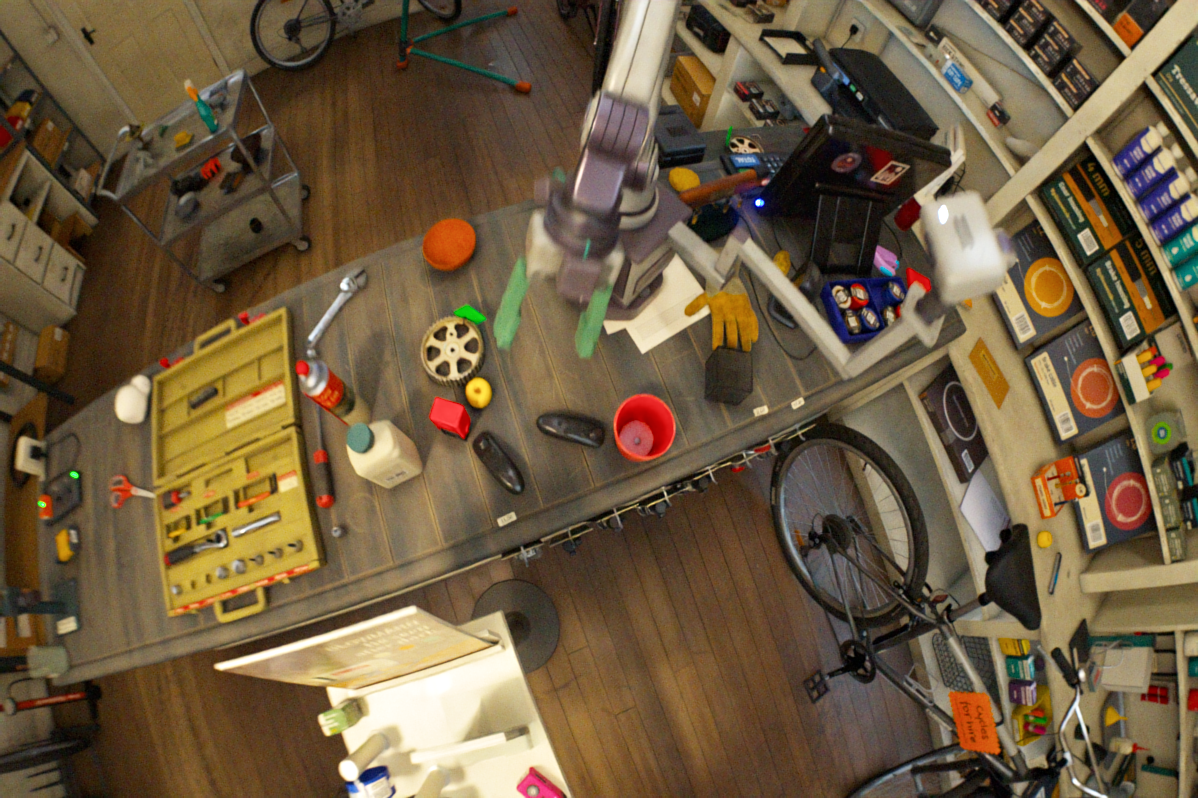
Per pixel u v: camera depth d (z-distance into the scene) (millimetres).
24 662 757
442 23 2531
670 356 893
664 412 768
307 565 673
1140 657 668
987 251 281
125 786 986
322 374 605
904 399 1830
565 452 818
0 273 1009
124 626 592
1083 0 422
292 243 1776
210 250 1673
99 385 1543
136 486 688
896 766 1375
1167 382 636
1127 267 659
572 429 792
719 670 1526
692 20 1776
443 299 885
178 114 1155
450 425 718
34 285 1252
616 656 1513
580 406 846
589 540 1629
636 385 868
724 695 1495
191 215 1367
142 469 701
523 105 2268
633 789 1362
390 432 641
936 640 1501
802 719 1477
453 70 2345
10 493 1080
